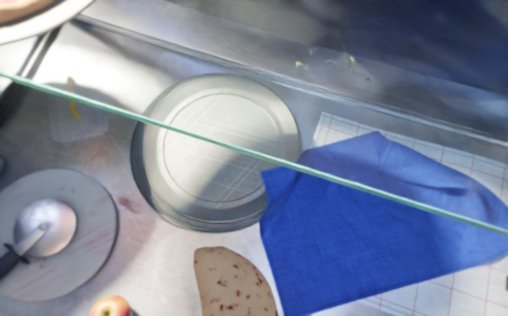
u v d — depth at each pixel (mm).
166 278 767
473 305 755
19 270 760
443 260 777
